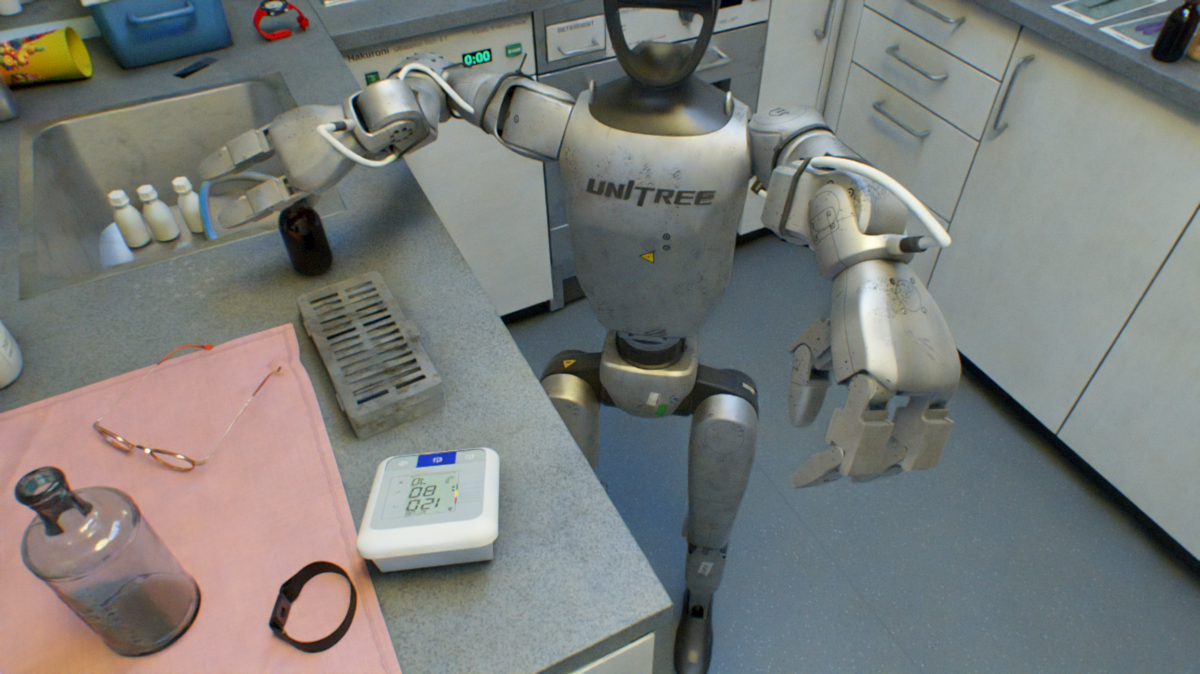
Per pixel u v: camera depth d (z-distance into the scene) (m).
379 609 0.673
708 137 0.826
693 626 1.574
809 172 0.547
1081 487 1.864
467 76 0.931
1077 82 1.510
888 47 1.867
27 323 0.918
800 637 1.610
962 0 1.677
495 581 0.693
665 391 1.089
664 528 1.786
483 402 0.836
